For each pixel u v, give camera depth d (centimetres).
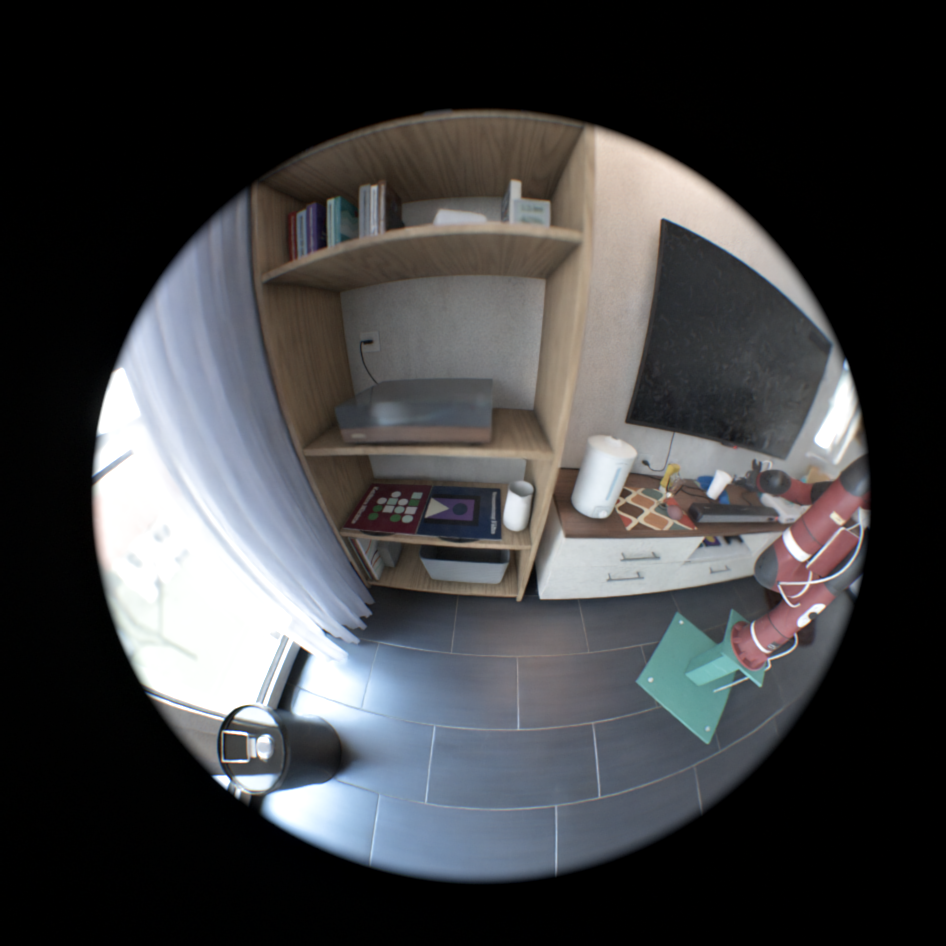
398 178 28.6
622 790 37.5
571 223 30.6
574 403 89.1
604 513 75.4
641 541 75.7
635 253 48.9
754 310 42.9
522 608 104.8
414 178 29.7
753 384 62.1
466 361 81.6
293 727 37.6
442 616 100.8
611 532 74.1
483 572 101.2
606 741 54.4
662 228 36.5
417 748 55.2
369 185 24.9
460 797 41.6
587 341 73.2
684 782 31.9
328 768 38.9
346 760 46.7
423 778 46.3
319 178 20.1
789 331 40.5
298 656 75.5
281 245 29.6
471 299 67.0
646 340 64.2
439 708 68.3
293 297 42.0
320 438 67.2
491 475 113.6
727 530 72.6
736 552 86.1
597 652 85.1
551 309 55.7
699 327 55.5
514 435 67.5
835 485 19.3
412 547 125.9
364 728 58.1
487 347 78.0
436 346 78.2
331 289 54.5
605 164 27.7
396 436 58.2
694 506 77.7
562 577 90.3
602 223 44.2
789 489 41.7
